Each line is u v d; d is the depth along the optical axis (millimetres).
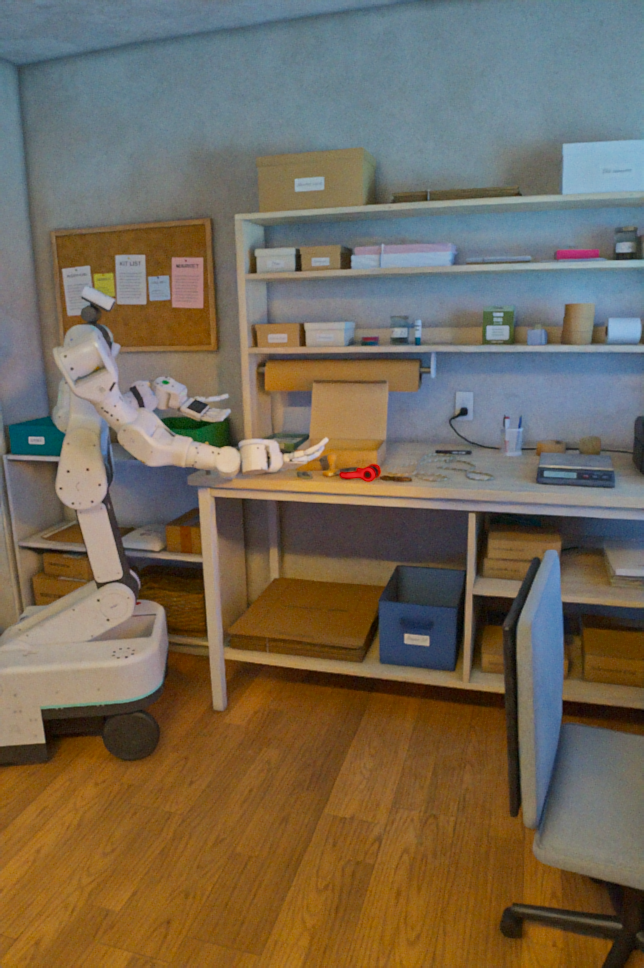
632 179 2212
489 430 2784
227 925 1638
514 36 2428
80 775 2210
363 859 1839
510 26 2424
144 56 2829
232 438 3118
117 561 2308
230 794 2112
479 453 2609
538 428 2727
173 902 1708
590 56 2374
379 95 2607
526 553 2245
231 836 1935
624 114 2388
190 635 2997
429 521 2944
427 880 1761
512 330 2521
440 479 2193
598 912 1636
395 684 2730
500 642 2412
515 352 2686
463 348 2484
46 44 2775
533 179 2524
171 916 1665
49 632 2291
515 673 1265
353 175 2462
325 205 2515
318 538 3110
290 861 1839
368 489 2178
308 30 2623
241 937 1603
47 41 2745
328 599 2819
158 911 1680
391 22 2533
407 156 2631
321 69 2644
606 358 2595
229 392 3070
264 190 2565
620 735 1583
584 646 2319
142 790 2136
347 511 3040
